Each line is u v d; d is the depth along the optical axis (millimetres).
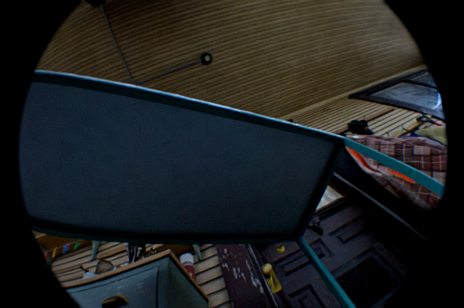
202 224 628
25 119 365
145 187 522
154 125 465
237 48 2083
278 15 2049
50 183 441
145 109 445
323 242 1074
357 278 843
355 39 2411
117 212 527
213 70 2109
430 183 362
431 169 732
